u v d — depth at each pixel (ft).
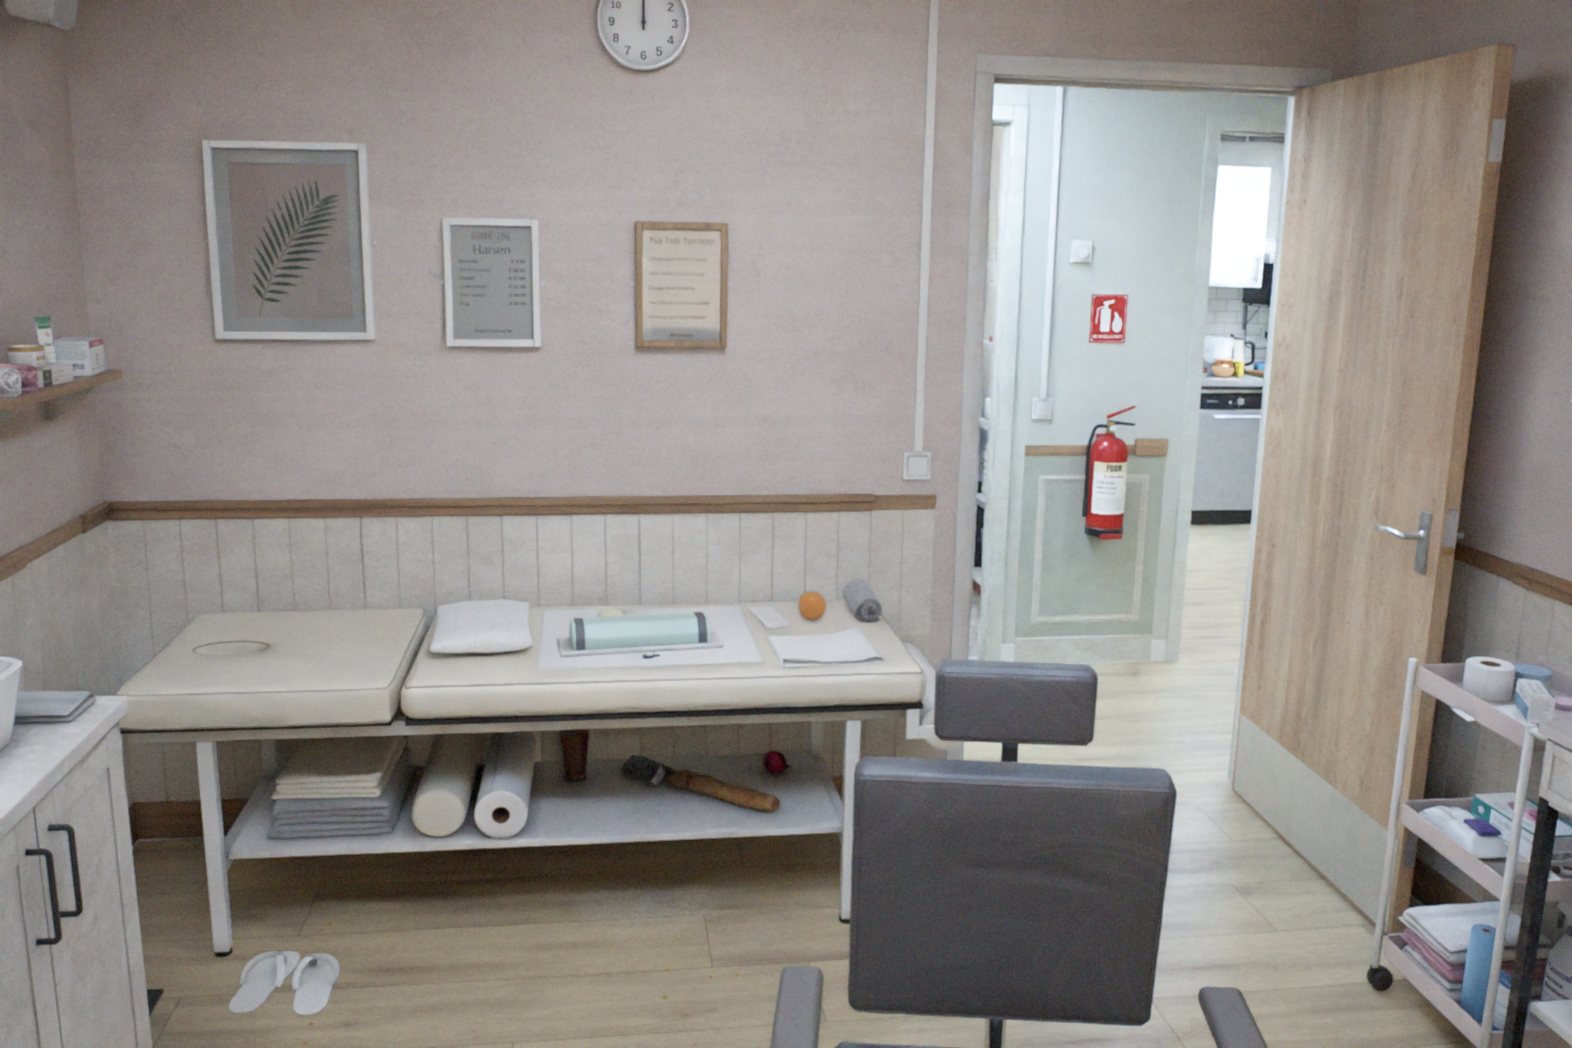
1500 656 10.154
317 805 10.253
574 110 11.178
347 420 11.441
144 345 11.074
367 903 10.899
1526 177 9.803
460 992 9.637
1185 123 16.267
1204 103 16.249
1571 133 9.329
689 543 12.090
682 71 11.237
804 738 12.648
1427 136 9.954
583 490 11.863
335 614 11.397
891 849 6.003
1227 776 13.857
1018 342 16.543
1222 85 11.925
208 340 11.140
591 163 11.288
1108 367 16.779
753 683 10.025
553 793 11.210
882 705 10.262
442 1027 9.202
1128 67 11.725
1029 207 16.208
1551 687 9.315
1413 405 10.177
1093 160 16.200
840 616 11.609
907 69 11.500
